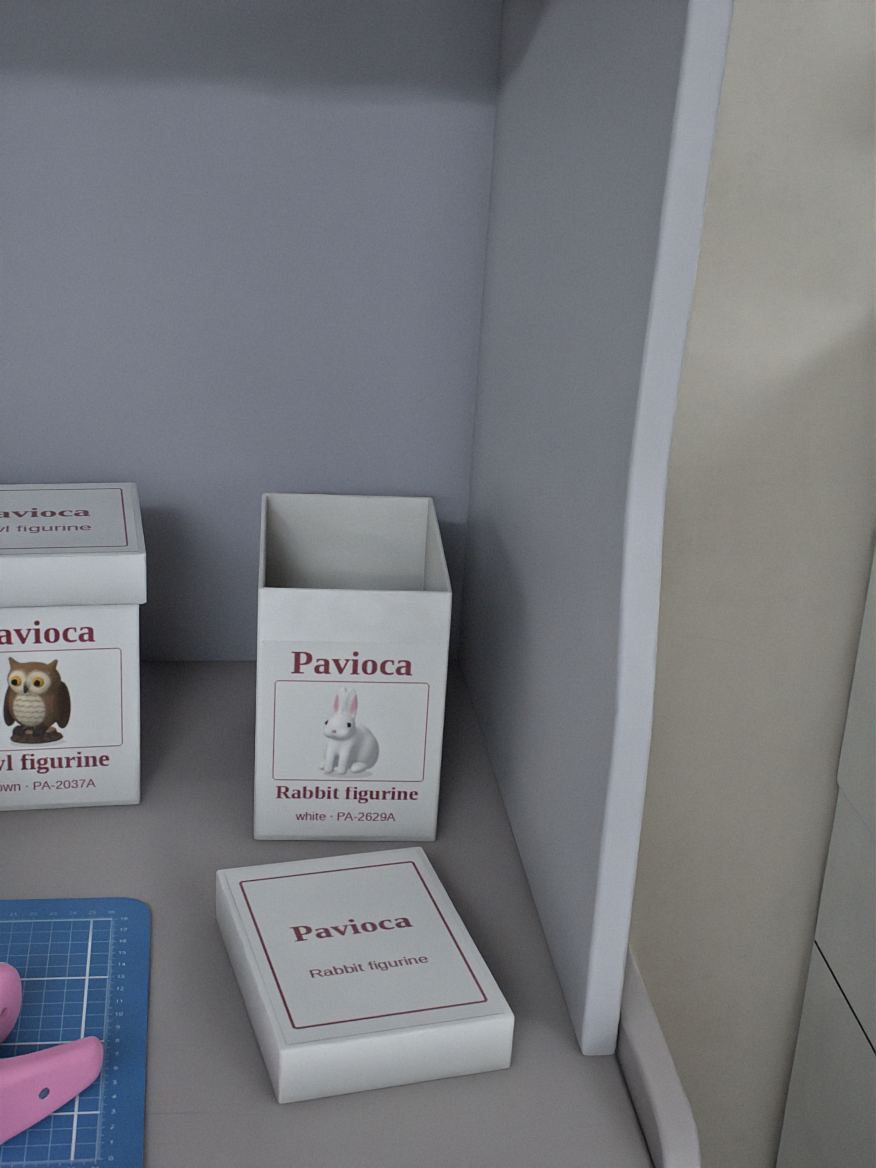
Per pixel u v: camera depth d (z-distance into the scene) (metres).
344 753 1.003
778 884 1.397
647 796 1.350
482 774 1.106
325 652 0.977
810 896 1.406
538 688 0.965
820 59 1.144
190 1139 0.794
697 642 1.303
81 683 1.012
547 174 0.943
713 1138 1.492
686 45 0.686
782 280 1.200
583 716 0.856
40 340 1.124
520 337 1.018
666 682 1.313
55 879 0.974
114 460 1.161
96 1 1.048
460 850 1.025
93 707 1.019
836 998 1.311
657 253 0.726
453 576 1.224
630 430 0.767
